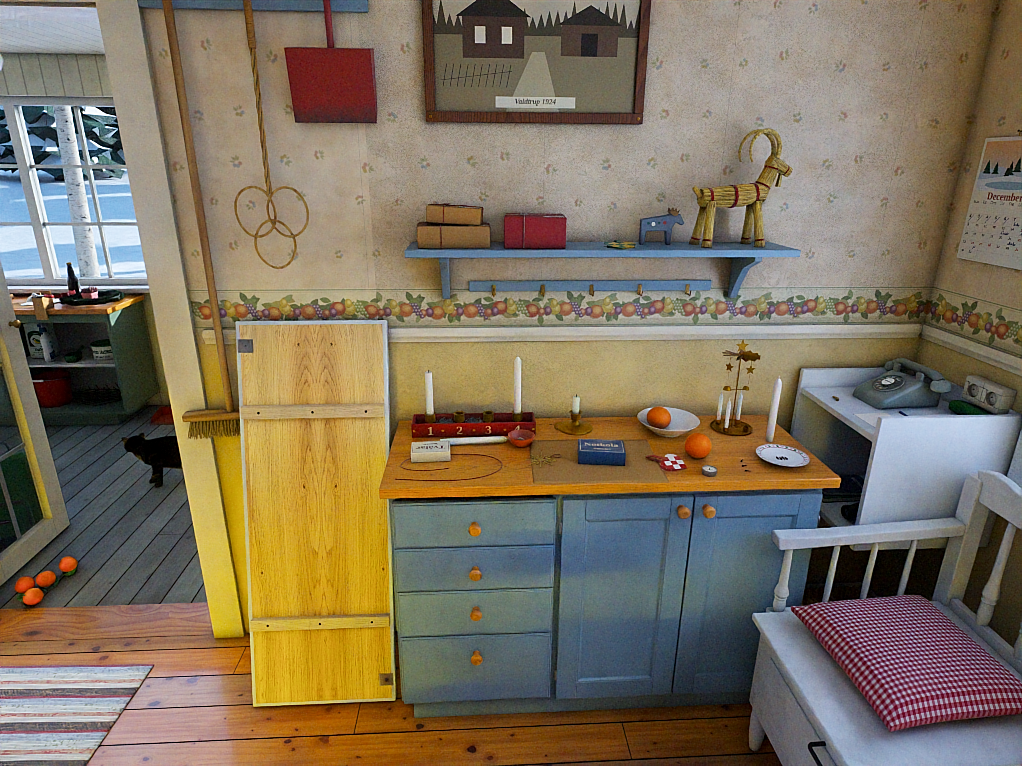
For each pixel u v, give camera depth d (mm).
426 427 1864
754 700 1772
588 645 1827
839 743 1324
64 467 3487
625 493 1681
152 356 4286
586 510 1668
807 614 1602
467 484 1602
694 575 1759
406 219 1819
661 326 1961
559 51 1686
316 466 1894
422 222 1775
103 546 2771
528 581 1732
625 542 1717
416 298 1897
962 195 1858
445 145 1759
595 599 1774
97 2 1580
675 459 1729
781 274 1940
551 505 1656
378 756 1797
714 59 1726
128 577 2565
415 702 1851
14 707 1943
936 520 1692
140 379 4124
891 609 1570
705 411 2080
